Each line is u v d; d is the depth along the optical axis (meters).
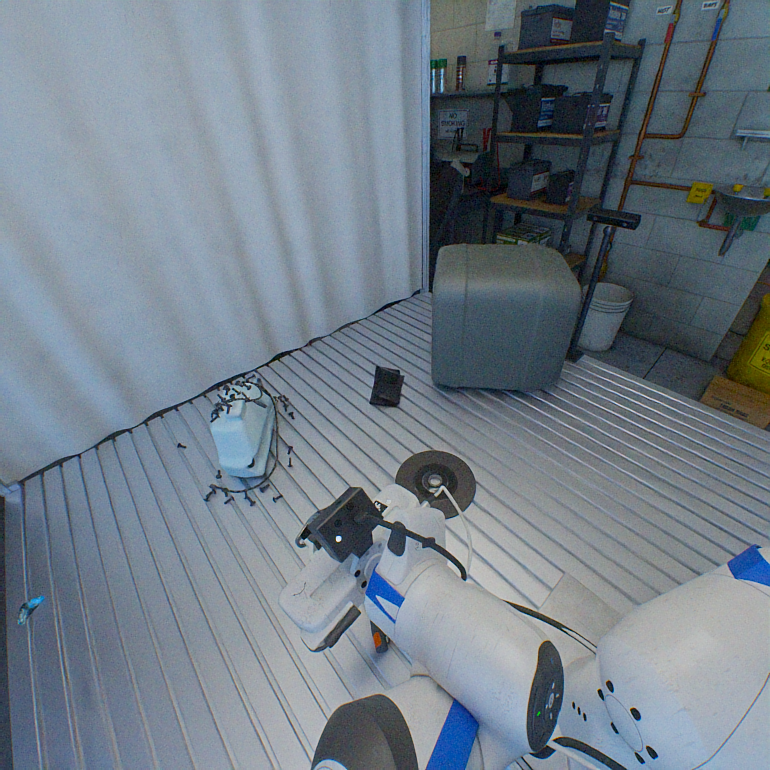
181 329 0.986
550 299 0.799
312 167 1.023
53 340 0.799
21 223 0.681
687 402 0.950
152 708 0.513
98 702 0.520
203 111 0.802
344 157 1.063
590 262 2.500
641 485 0.763
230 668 0.560
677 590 0.275
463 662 0.273
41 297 0.744
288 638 0.580
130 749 0.477
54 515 0.782
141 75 0.696
